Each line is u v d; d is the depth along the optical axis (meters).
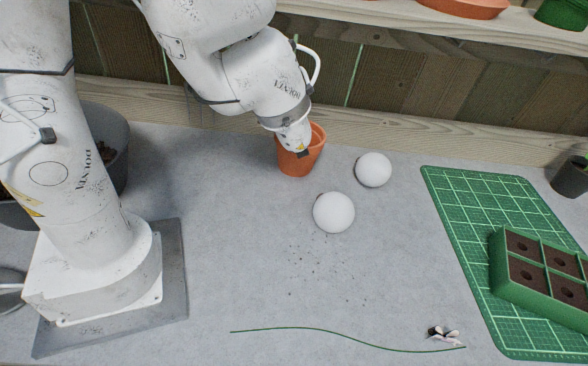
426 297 0.504
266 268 0.504
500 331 0.477
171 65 0.708
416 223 0.621
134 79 0.734
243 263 0.505
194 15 0.259
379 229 0.597
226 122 0.743
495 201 0.700
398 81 0.728
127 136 0.540
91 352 0.387
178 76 0.727
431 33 0.417
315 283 0.496
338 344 0.433
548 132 0.826
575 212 0.714
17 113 0.236
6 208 0.424
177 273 0.461
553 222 0.675
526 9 0.543
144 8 0.267
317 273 0.510
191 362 0.393
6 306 0.407
